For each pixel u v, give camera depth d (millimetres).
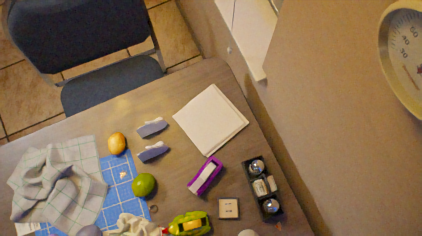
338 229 1074
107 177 1152
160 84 1222
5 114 1980
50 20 1233
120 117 1198
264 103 1253
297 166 1199
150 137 1182
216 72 1230
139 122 1193
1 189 1149
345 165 828
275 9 1138
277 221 1120
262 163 1074
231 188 1143
